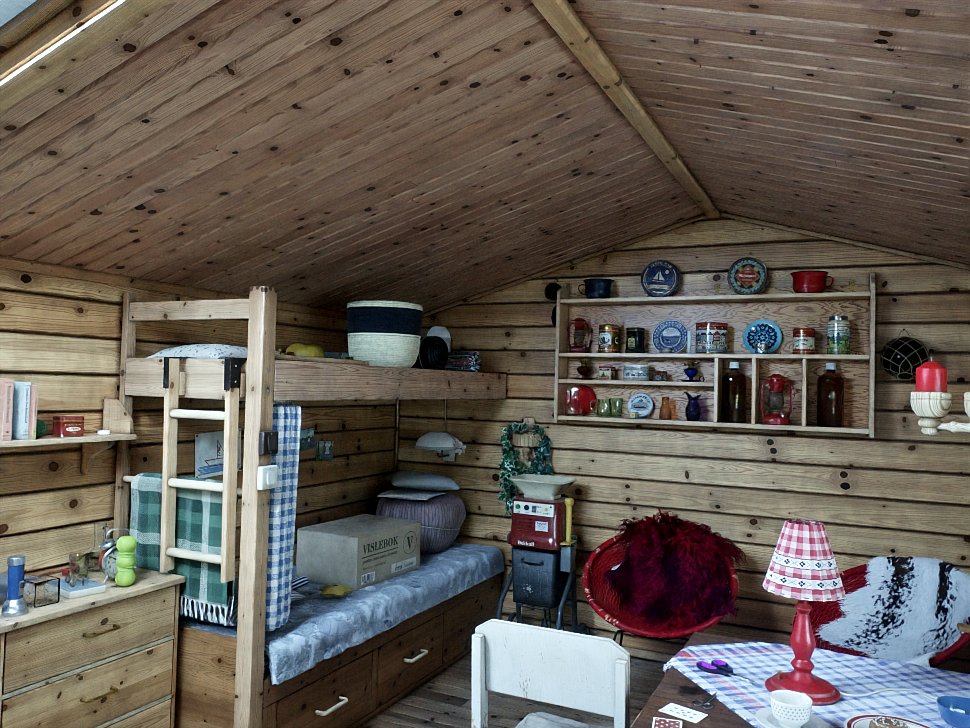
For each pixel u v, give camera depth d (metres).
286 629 2.878
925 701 1.769
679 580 3.747
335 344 4.273
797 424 3.833
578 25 1.957
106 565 2.659
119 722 2.561
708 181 3.418
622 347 4.235
